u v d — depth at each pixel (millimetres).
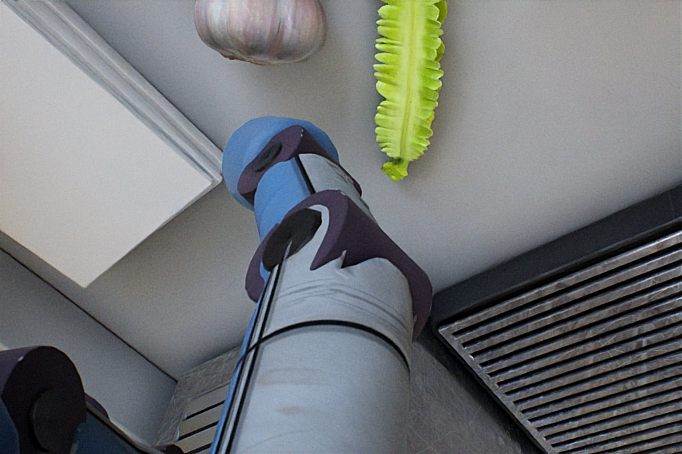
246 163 111
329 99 323
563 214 350
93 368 433
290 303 65
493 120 319
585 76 300
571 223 353
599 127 315
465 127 324
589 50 292
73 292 439
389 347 63
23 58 286
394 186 352
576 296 345
